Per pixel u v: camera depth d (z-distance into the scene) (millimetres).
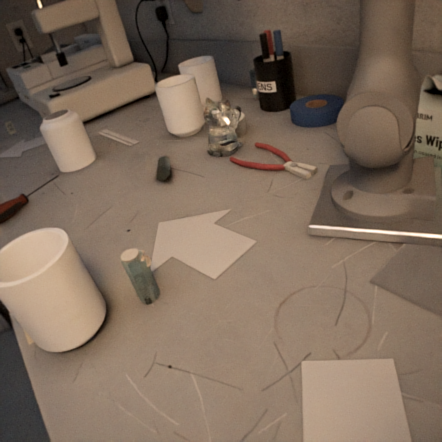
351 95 326
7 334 1680
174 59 1089
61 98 849
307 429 246
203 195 522
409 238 359
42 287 290
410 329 291
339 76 655
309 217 433
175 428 268
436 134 422
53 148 667
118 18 913
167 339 335
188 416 273
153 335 342
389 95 299
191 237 448
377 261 356
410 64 315
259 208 469
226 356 309
